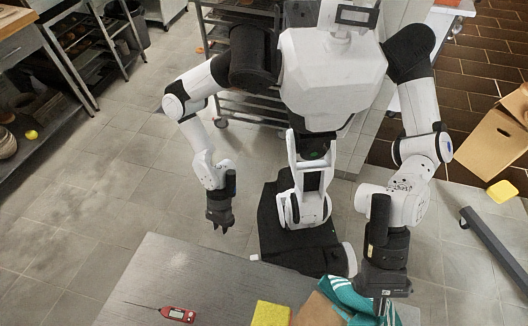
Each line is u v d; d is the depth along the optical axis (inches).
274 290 31.24
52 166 83.54
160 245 34.15
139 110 99.18
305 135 37.28
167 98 32.33
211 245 69.65
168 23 130.67
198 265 32.77
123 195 77.91
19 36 68.41
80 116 96.76
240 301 30.50
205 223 73.23
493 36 136.27
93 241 69.73
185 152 87.81
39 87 88.53
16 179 80.49
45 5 74.22
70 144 88.92
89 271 65.31
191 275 32.07
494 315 61.19
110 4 113.83
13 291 62.39
